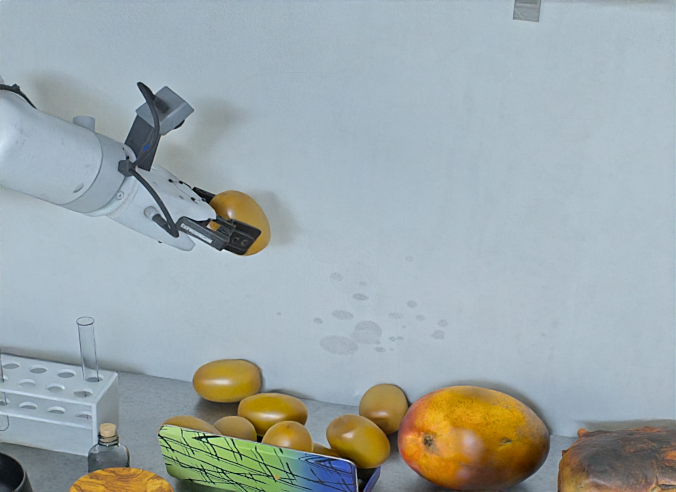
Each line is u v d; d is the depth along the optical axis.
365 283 1.749
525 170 1.648
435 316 1.750
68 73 1.702
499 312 1.732
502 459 1.615
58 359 1.883
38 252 1.817
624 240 1.662
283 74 1.652
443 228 1.698
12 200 1.792
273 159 1.701
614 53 1.569
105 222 1.780
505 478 1.627
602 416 1.767
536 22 1.571
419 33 1.601
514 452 1.619
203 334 1.823
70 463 1.689
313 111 1.665
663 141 1.602
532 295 1.714
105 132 1.727
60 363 1.875
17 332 1.877
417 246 1.714
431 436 1.627
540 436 1.648
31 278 1.836
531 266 1.698
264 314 1.794
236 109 1.682
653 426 1.760
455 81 1.618
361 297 1.758
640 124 1.598
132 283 1.811
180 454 1.621
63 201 1.374
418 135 1.654
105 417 1.706
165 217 1.367
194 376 1.803
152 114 1.365
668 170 1.615
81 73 1.699
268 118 1.679
